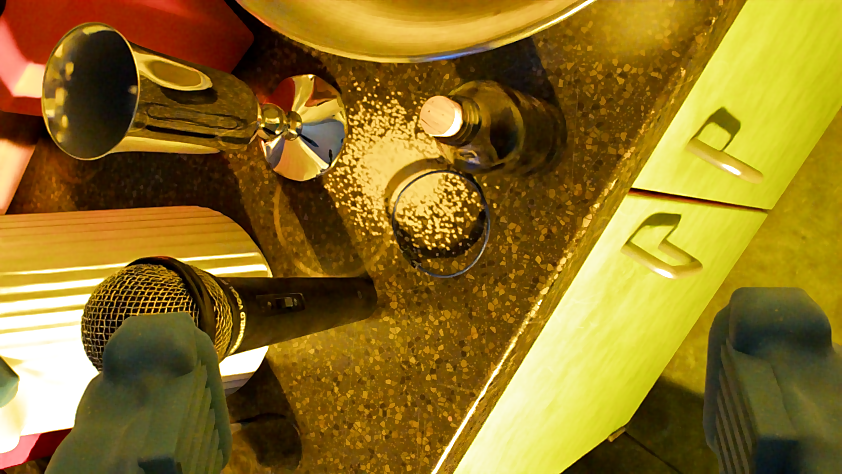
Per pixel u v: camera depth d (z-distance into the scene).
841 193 1.095
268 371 0.497
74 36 0.361
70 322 0.368
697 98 0.484
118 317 0.312
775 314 0.148
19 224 0.382
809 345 0.147
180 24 0.447
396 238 0.452
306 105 0.471
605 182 0.404
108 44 0.370
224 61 0.492
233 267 0.457
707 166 0.611
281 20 0.416
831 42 0.723
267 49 0.496
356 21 0.417
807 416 0.131
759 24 0.499
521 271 0.424
